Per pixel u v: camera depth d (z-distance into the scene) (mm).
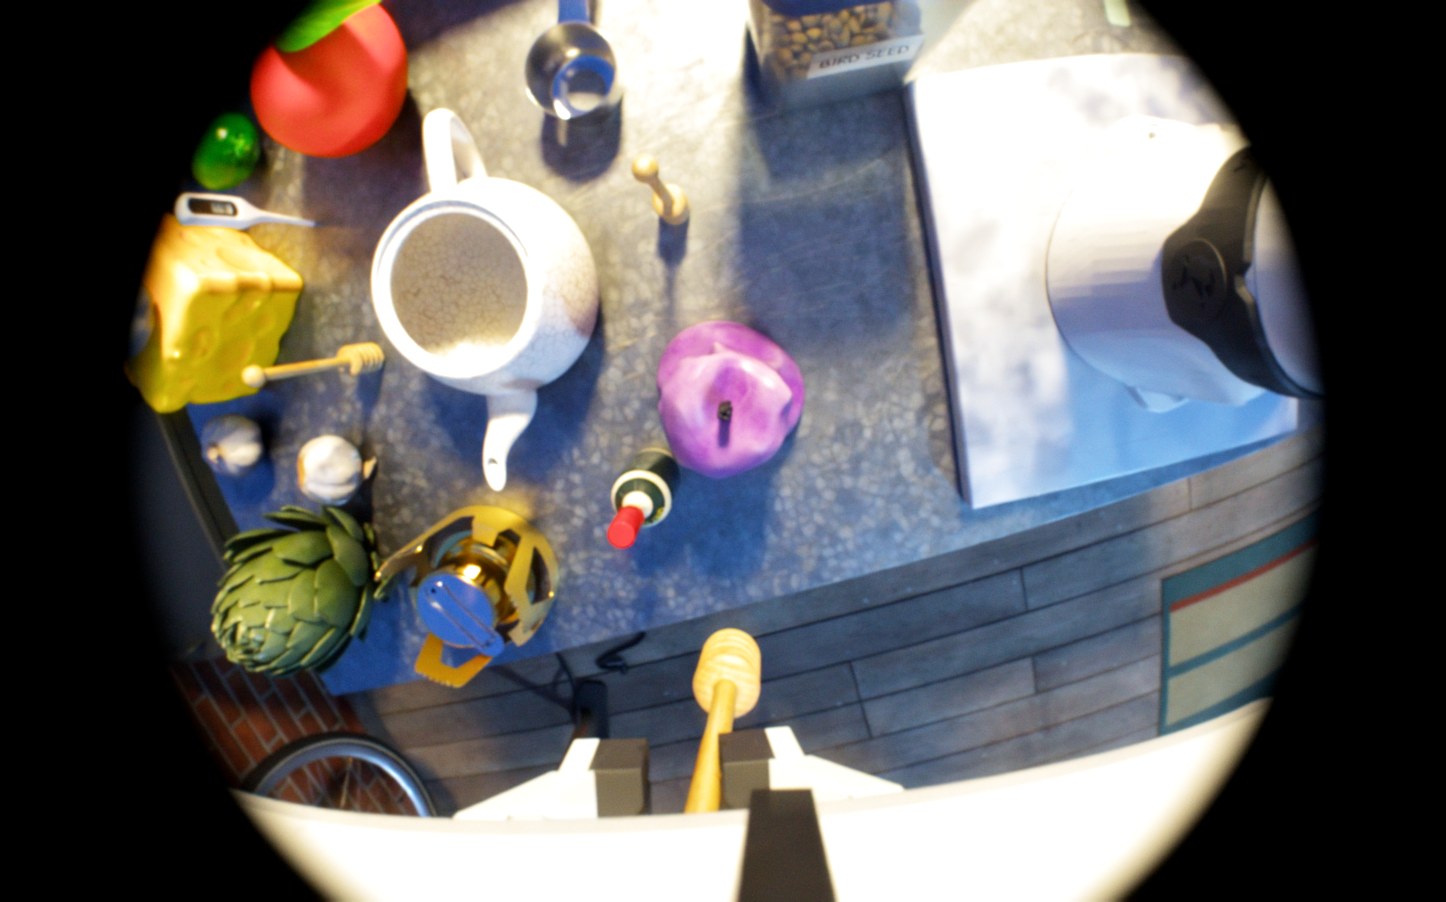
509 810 70
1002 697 1434
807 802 55
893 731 1477
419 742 1581
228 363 322
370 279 346
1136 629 1363
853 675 1457
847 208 323
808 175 319
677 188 300
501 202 261
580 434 368
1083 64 275
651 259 336
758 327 344
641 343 350
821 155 315
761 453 250
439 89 312
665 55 303
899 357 345
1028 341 320
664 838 51
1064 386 326
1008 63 294
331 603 325
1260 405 321
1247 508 1258
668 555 389
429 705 1536
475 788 1620
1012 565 1327
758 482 371
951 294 316
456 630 347
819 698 1455
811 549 383
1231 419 325
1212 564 1299
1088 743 1473
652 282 339
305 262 344
